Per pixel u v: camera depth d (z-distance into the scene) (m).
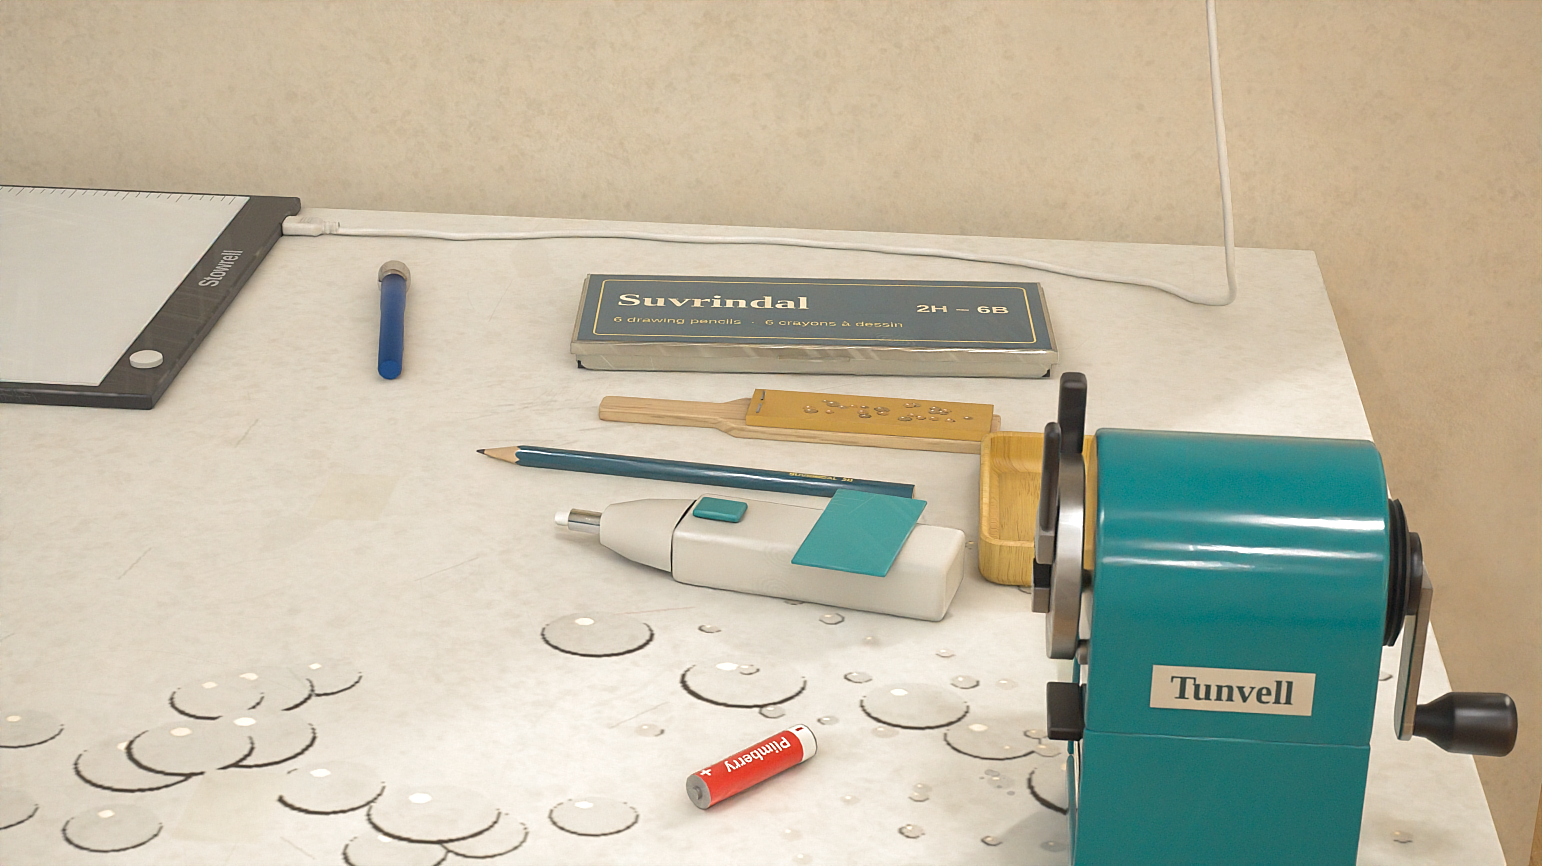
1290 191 1.187
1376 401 1.225
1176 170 1.188
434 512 0.916
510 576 0.873
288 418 0.988
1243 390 1.027
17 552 0.883
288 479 0.939
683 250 1.162
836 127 1.193
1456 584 1.259
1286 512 0.653
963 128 1.188
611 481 0.942
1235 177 1.187
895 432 0.969
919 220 1.207
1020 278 1.137
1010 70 1.175
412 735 0.778
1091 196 1.196
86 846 0.721
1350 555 0.649
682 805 0.745
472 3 1.183
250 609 0.848
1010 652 0.830
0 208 1.176
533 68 1.193
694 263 1.147
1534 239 1.187
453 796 0.747
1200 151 1.183
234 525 0.904
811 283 1.090
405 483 0.937
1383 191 1.184
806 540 0.851
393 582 0.867
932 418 0.974
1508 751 0.691
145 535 0.896
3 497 0.921
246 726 0.781
